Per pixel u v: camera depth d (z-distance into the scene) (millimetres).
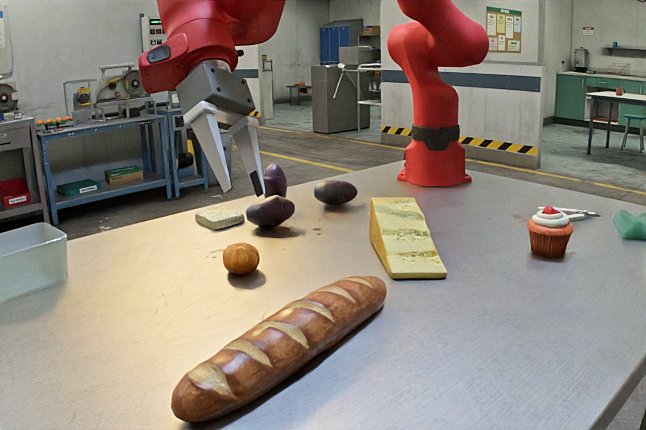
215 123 608
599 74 7930
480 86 5647
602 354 544
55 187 4307
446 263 811
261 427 459
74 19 4086
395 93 6602
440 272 753
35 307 683
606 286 707
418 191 1220
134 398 497
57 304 694
